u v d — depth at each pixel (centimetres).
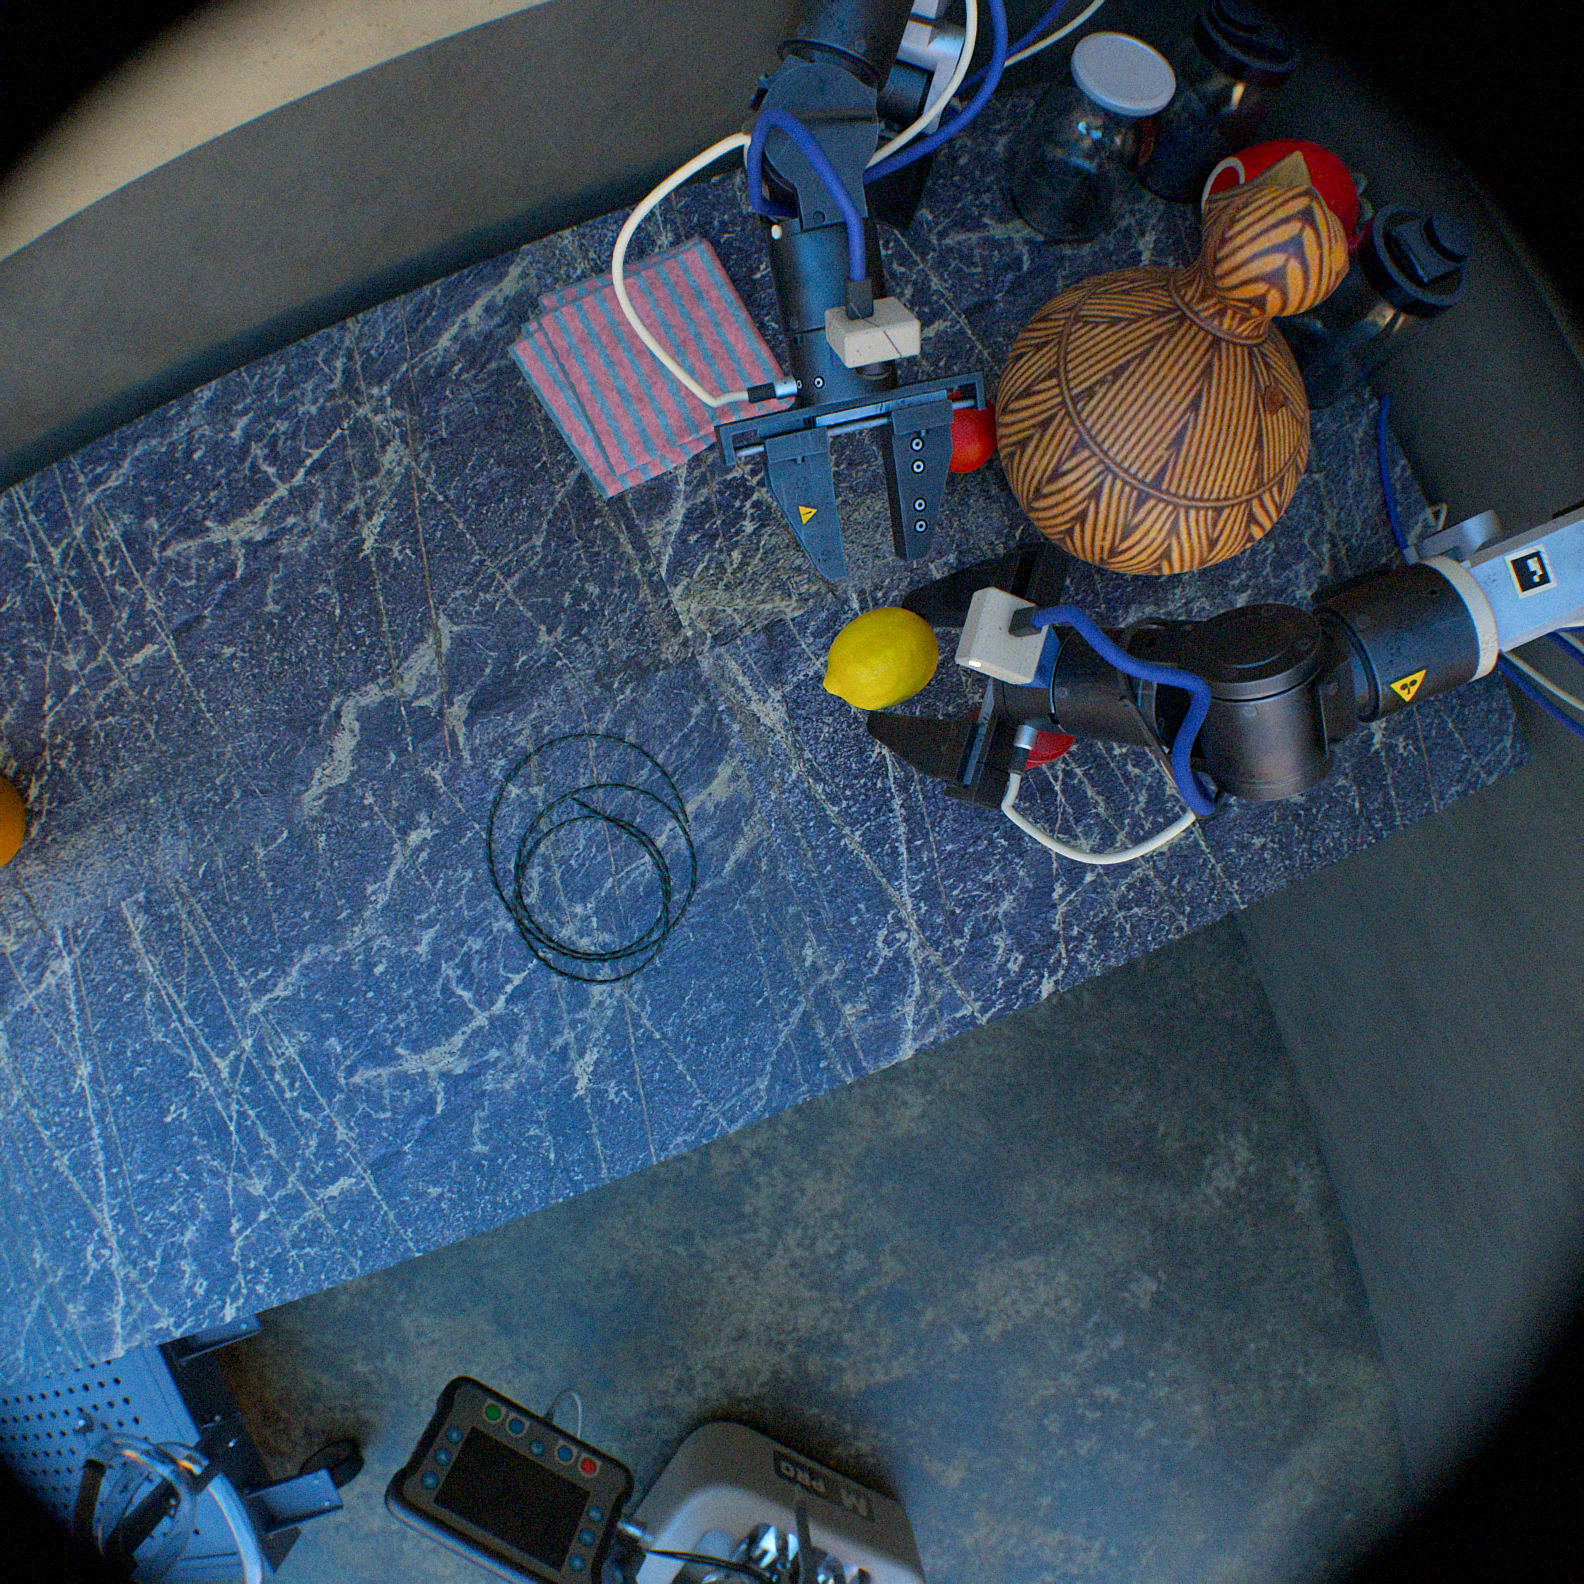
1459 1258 107.8
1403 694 33.3
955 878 69.4
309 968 68.6
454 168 65.0
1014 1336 136.4
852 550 70.7
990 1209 137.5
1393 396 73.1
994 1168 137.9
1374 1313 136.1
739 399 45.2
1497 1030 89.6
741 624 70.3
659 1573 115.9
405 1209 67.7
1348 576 71.0
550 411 70.9
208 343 71.4
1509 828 79.2
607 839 69.3
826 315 38.7
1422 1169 111.7
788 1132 138.0
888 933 69.1
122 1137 67.7
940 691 70.1
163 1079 68.0
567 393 70.8
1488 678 70.6
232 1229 67.4
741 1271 136.7
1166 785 69.9
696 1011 68.7
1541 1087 84.6
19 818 67.8
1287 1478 135.1
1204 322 51.1
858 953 69.0
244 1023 68.3
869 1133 138.1
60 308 59.6
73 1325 66.7
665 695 70.0
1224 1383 136.1
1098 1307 136.8
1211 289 48.9
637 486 70.8
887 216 71.9
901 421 45.0
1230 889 69.5
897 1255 137.0
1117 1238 137.4
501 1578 90.1
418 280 75.7
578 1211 137.1
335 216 64.6
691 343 70.7
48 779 69.2
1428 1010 100.8
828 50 36.3
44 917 68.6
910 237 72.2
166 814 69.2
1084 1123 138.4
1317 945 120.4
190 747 69.5
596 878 69.2
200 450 70.8
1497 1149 94.7
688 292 71.0
